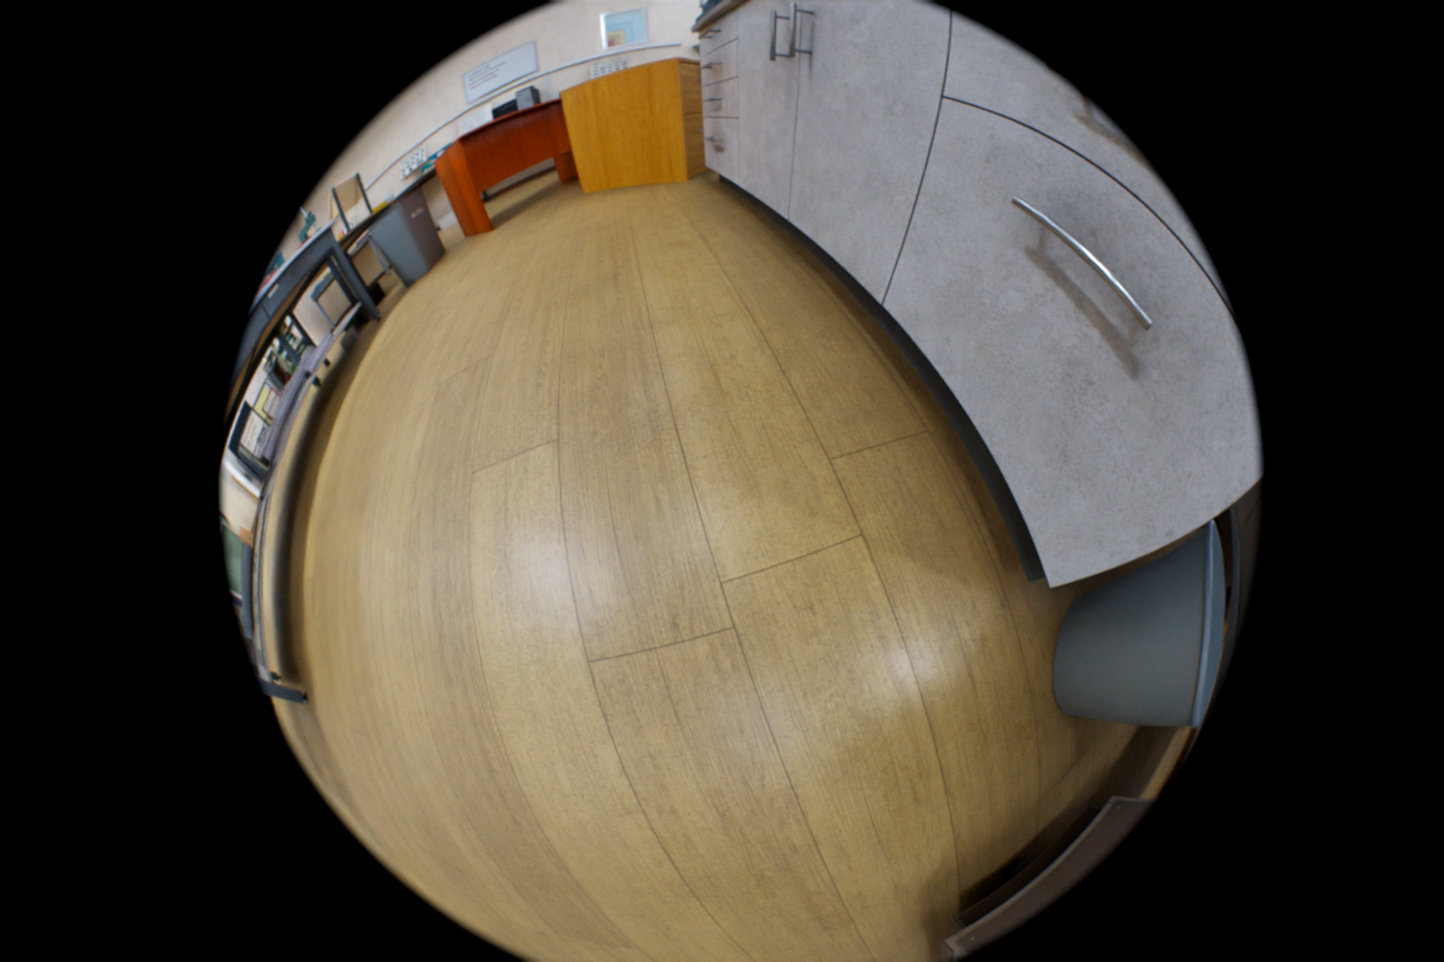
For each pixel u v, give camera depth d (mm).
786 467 441
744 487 429
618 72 451
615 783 267
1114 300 108
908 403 490
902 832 221
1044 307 195
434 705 273
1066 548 243
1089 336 155
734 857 221
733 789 272
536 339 572
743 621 360
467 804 198
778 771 282
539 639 342
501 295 686
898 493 425
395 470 448
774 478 434
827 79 215
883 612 360
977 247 238
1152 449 114
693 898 175
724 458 446
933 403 492
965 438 453
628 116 715
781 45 187
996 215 186
